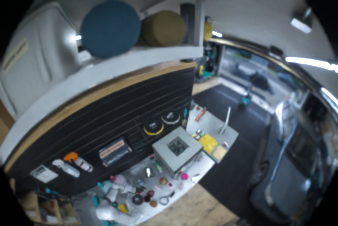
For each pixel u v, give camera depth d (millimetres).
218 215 1071
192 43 683
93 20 142
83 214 514
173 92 850
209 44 4306
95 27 161
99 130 558
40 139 231
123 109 615
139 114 732
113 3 141
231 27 942
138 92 625
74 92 194
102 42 205
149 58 303
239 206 1093
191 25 567
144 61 298
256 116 3028
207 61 5008
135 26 239
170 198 860
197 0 254
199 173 1077
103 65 220
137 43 470
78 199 574
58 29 92
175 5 493
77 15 221
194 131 1606
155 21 260
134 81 551
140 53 273
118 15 180
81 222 361
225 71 6860
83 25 132
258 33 654
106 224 397
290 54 572
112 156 559
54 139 321
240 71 7504
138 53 269
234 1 235
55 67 139
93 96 425
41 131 229
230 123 2836
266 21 264
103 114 541
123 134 725
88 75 203
